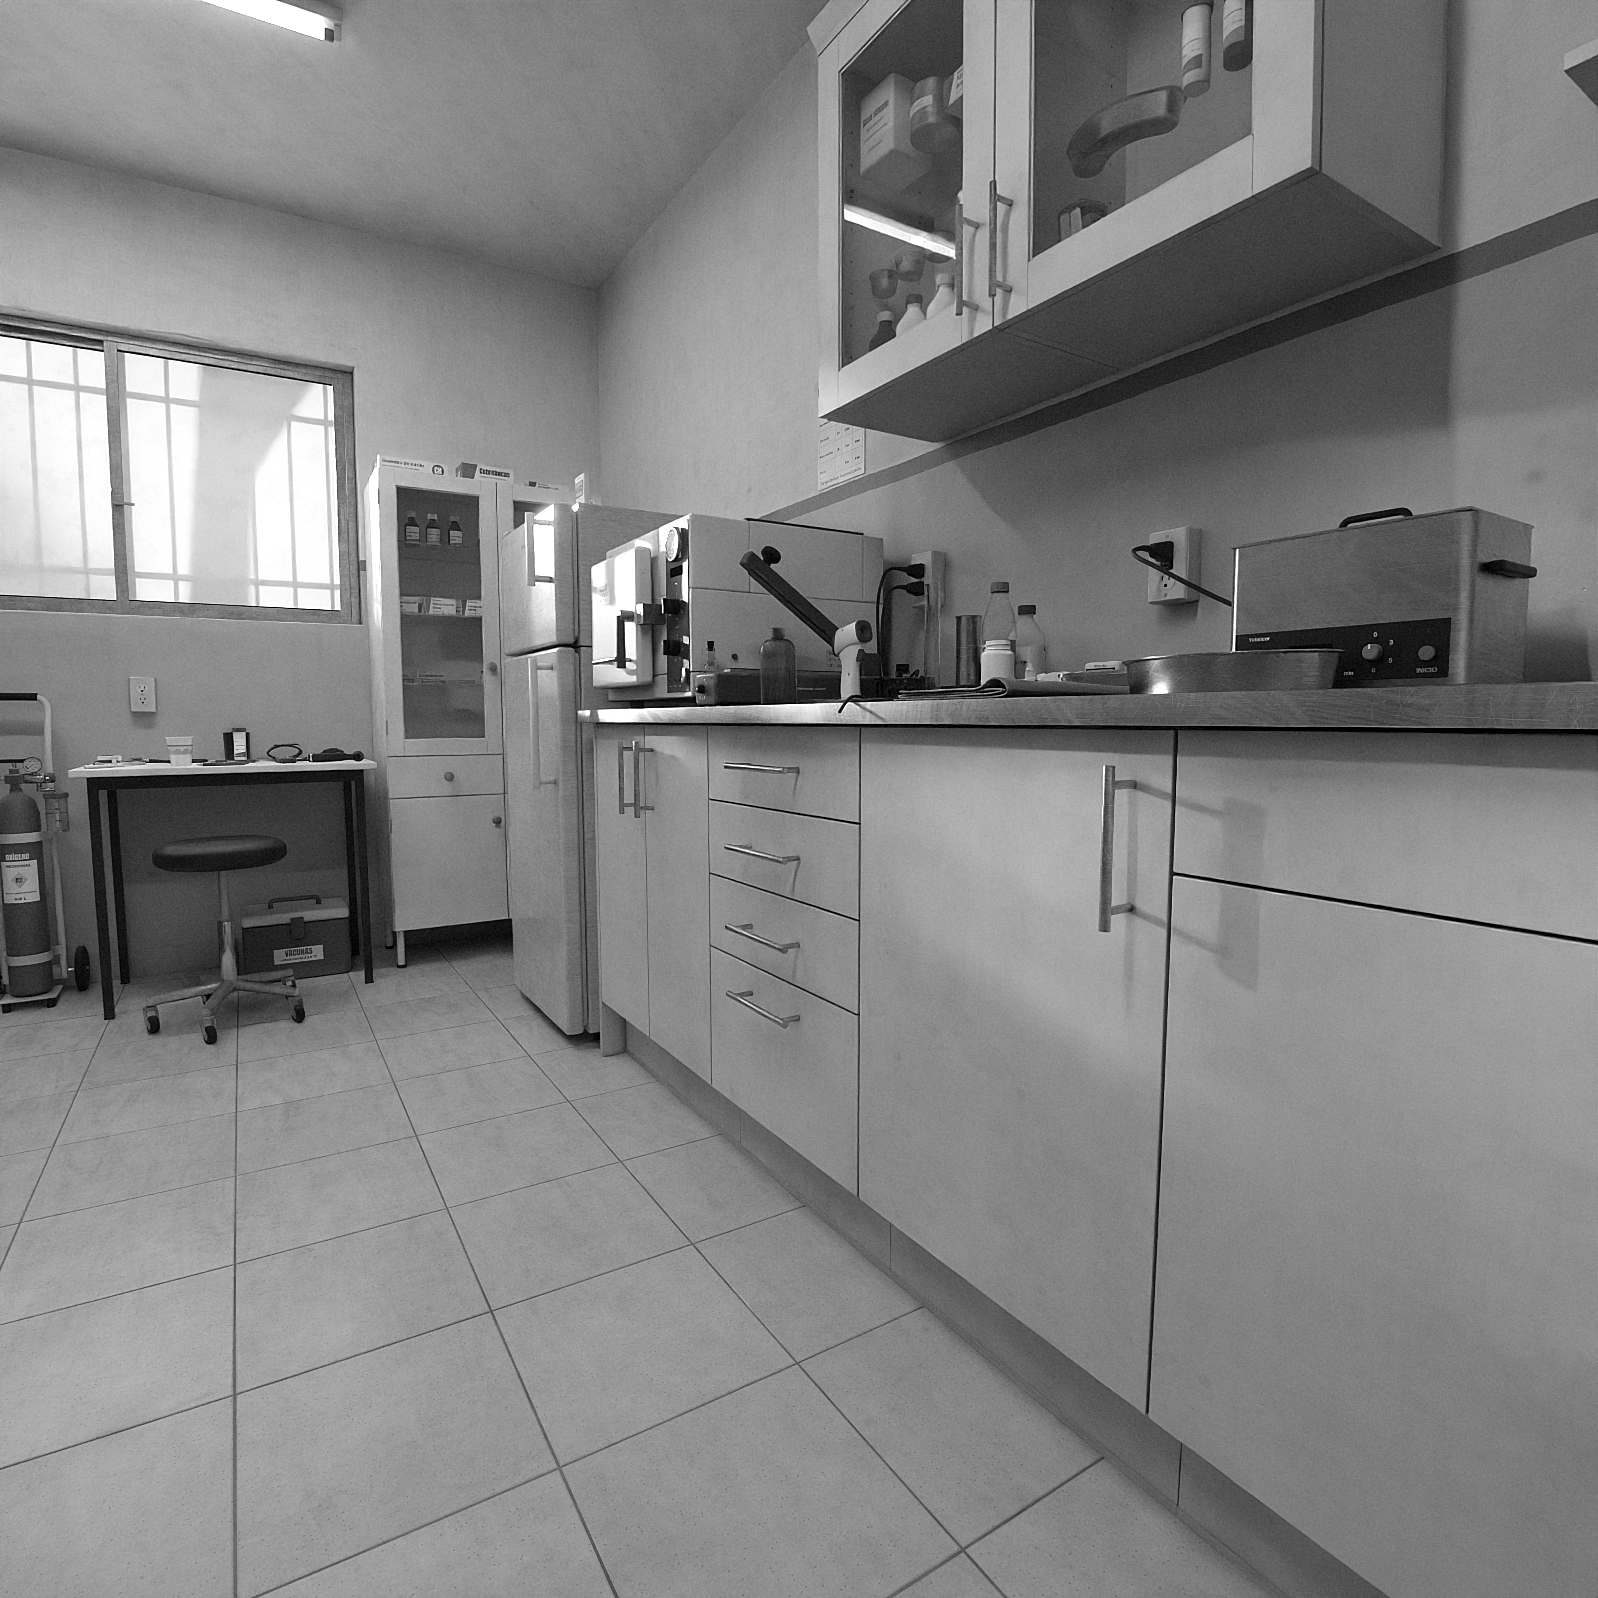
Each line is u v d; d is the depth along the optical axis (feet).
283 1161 5.821
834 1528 3.152
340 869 11.049
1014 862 3.448
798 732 4.737
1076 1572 2.972
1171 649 4.954
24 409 9.356
